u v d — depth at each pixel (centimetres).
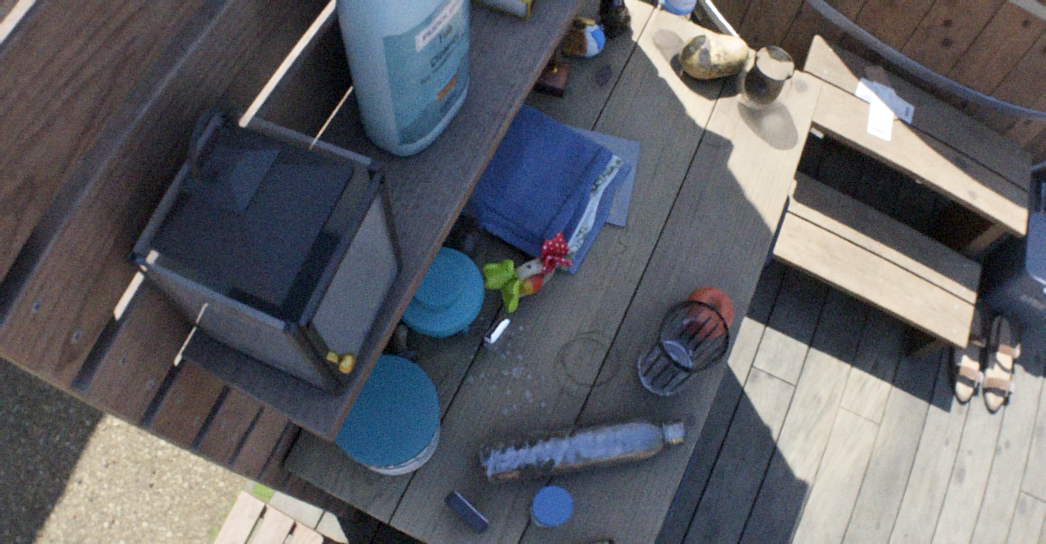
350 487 87.3
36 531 160.3
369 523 168.3
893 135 166.1
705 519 172.6
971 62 158.9
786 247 176.8
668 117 108.8
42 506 162.9
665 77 111.4
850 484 177.0
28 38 27.4
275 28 47.2
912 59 168.1
